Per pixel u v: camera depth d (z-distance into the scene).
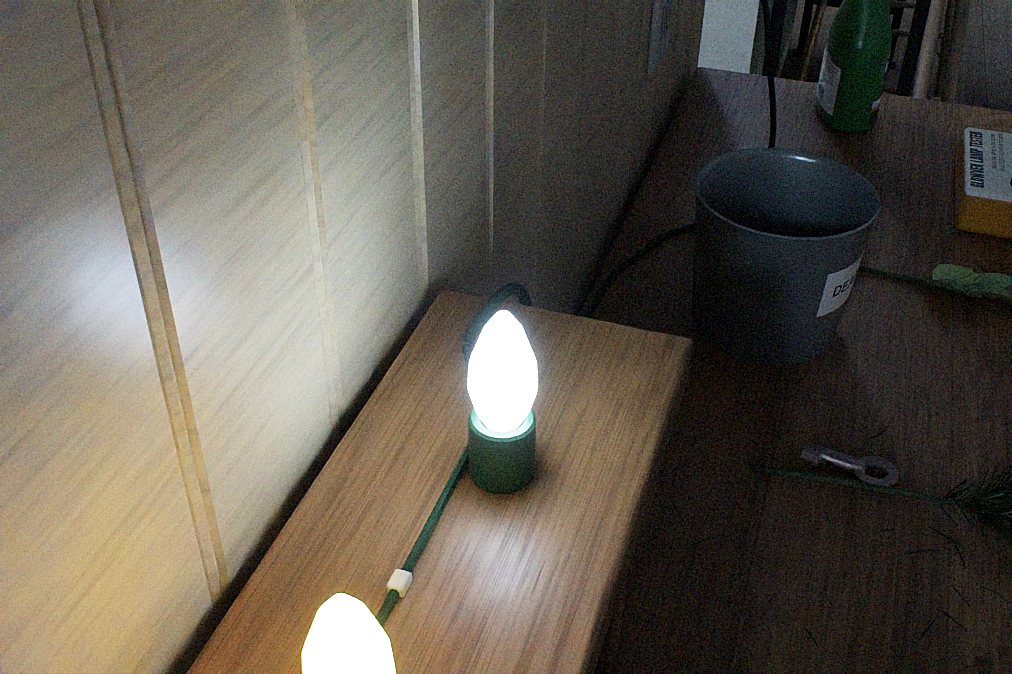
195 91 0.285
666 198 0.921
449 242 0.509
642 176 1.002
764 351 0.738
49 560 0.264
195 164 0.292
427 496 0.380
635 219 0.894
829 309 0.723
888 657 0.557
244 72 0.306
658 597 0.587
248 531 0.366
